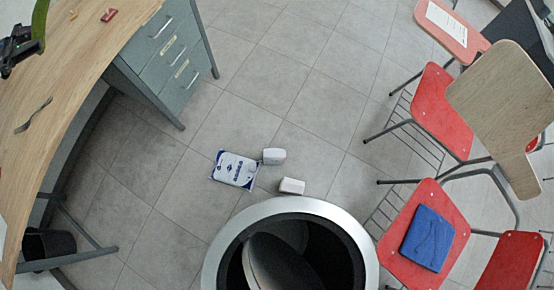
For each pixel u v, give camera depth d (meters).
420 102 0.816
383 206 1.137
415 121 0.806
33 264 0.488
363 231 0.397
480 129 0.521
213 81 1.324
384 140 1.229
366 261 0.381
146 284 1.032
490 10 1.668
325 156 1.208
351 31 1.429
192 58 0.968
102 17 0.535
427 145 1.221
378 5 1.516
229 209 1.142
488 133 0.502
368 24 1.453
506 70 0.363
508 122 0.426
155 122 1.263
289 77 1.328
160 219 1.126
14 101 0.483
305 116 1.265
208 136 1.239
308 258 0.951
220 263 0.390
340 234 0.415
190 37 0.868
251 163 1.163
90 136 1.246
